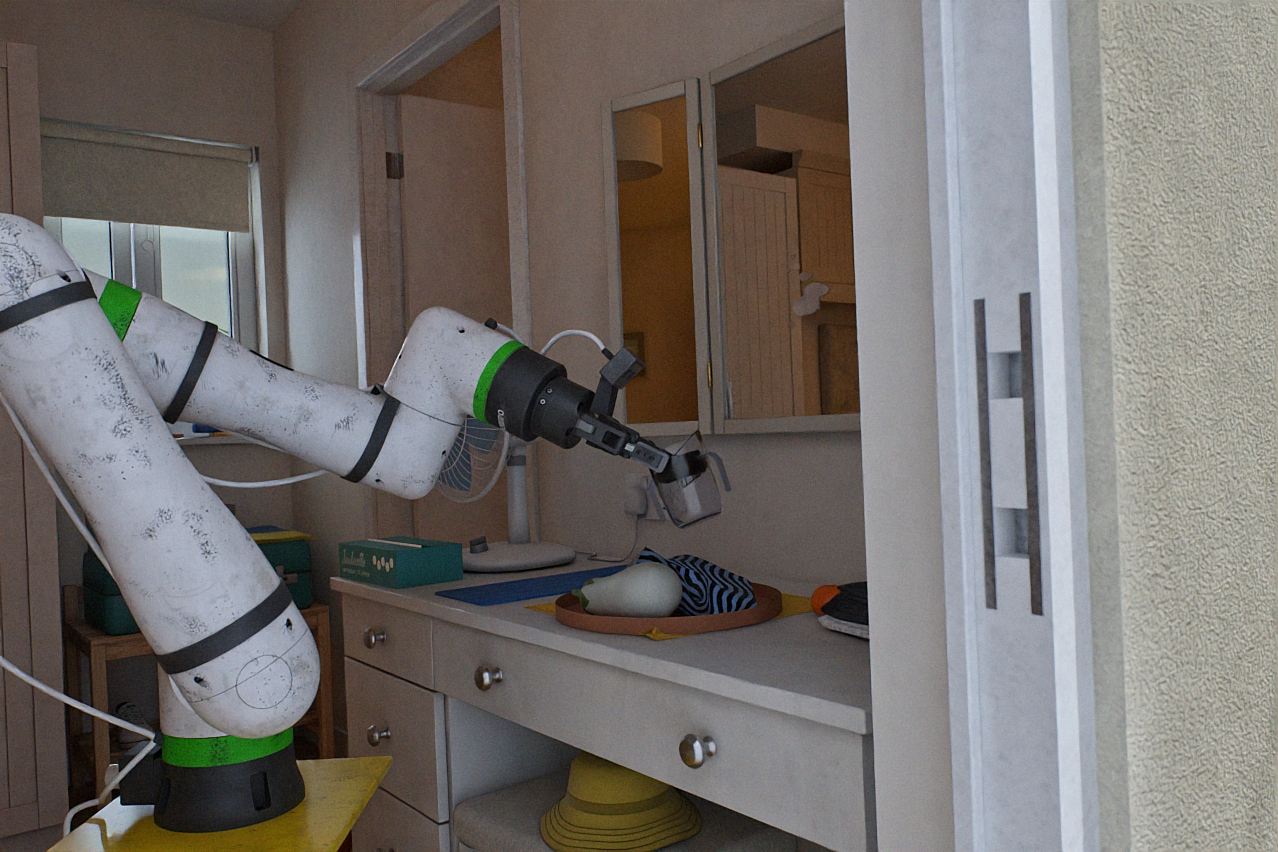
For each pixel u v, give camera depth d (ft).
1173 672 2.186
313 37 10.249
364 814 5.768
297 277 10.853
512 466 6.166
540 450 7.091
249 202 11.351
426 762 5.098
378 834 5.616
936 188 2.152
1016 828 2.096
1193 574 2.255
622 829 4.240
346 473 3.826
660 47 5.901
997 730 2.124
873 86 2.505
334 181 9.934
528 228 7.118
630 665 3.621
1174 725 2.183
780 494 5.252
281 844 3.276
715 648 3.626
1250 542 2.446
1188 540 2.244
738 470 5.497
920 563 2.442
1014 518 2.161
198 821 3.404
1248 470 2.449
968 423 2.154
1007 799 2.110
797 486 5.155
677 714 3.497
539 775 5.332
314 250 10.427
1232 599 2.377
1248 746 2.413
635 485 6.186
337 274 9.954
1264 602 2.489
